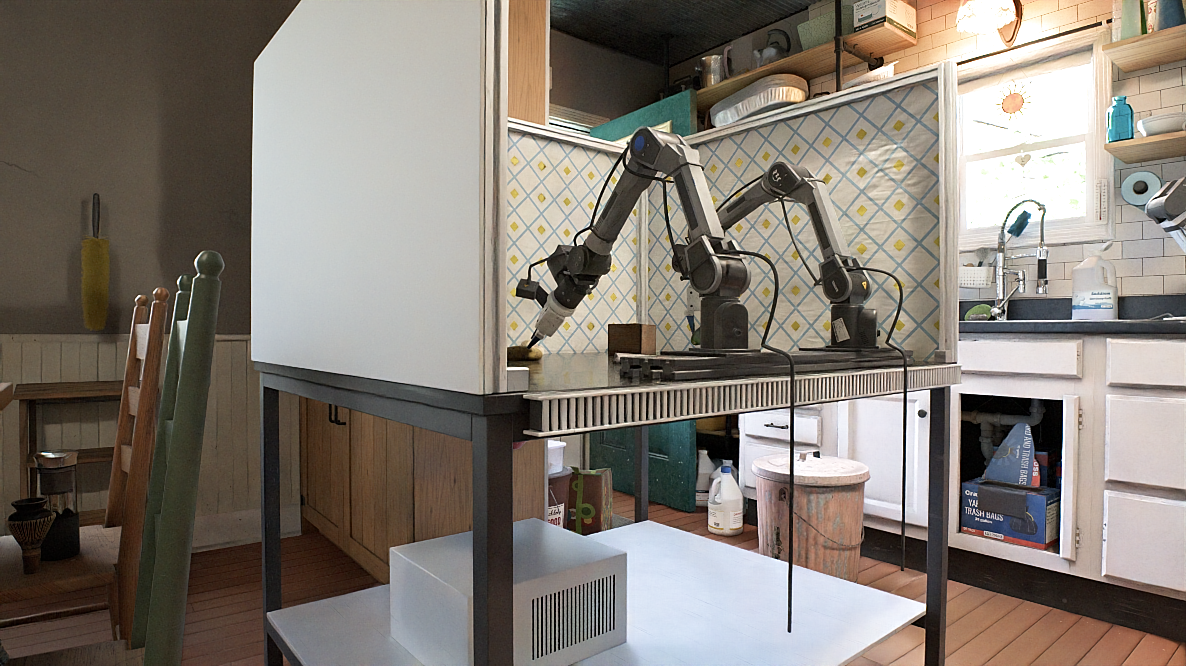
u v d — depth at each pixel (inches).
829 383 43.69
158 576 24.54
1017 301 102.49
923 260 62.01
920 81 61.10
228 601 83.01
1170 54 84.44
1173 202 72.59
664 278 88.21
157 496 35.04
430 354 31.63
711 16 137.86
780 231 74.27
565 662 50.16
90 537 52.34
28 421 89.09
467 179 28.85
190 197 101.44
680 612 60.12
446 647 47.22
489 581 28.93
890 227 64.48
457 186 29.55
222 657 68.49
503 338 28.87
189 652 69.31
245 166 106.29
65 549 47.05
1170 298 87.20
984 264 106.73
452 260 29.91
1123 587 74.98
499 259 28.73
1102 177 93.66
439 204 30.89
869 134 66.05
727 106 133.34
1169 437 69.38
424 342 32.13
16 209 88.06
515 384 29.35
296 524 111.06
